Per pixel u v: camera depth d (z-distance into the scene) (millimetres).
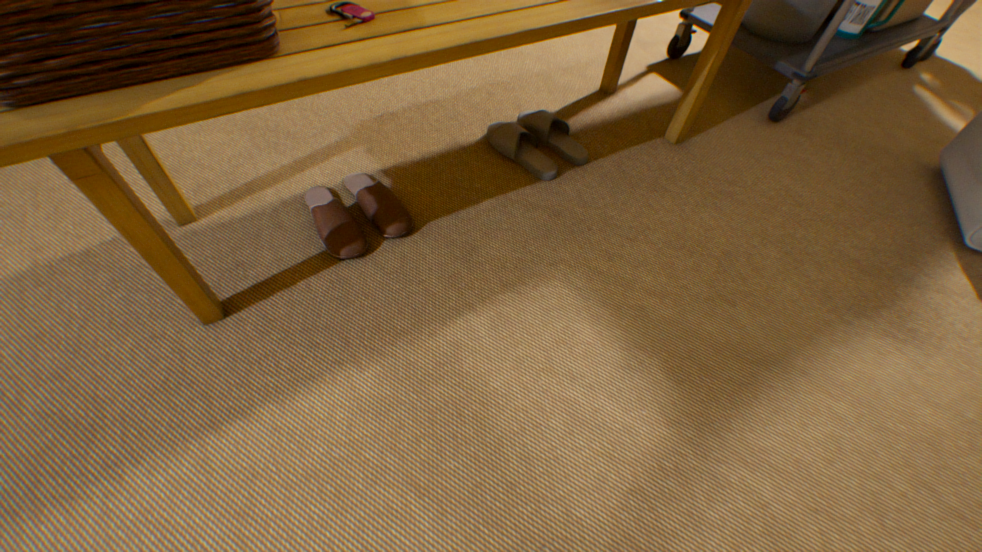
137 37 521
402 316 885
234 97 565
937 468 758
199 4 527
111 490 667
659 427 775
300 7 726
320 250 977
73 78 523
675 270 999
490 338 865
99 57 519
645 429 771
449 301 913
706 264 1016
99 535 631
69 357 792
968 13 2107
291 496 675
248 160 1150
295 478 691
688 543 667
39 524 635
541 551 650
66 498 657
